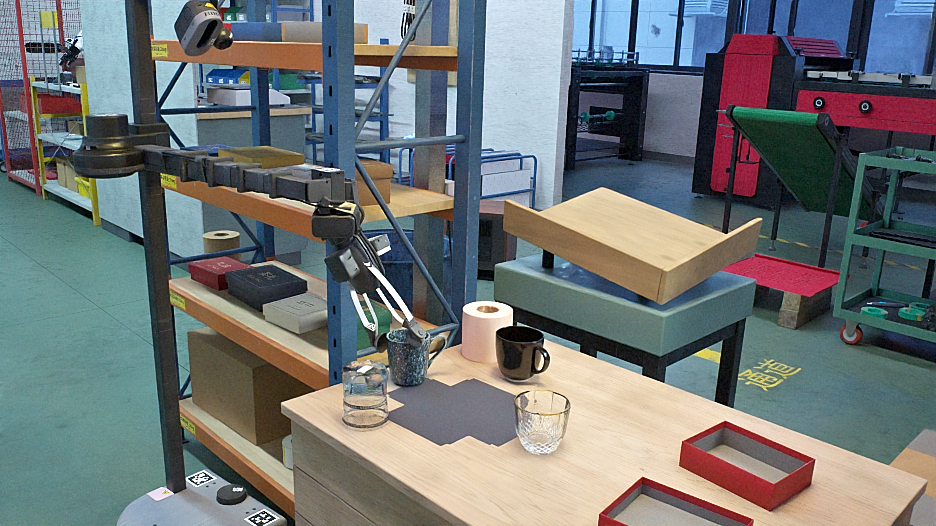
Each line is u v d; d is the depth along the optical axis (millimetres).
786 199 6600
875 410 2838
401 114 6706
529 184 5654
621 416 1384
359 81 6477
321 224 1312
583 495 1134
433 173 2007
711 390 2976
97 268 4301
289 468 2063
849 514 1099
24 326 3408
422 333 1421
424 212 1779
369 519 1274
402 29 6302
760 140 4441
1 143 7114
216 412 2307
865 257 4768
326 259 1376
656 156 9278
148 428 2553
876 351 3417
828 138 4041
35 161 6122
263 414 2162
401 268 2489
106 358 3098
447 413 1376
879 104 5659
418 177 2028
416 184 2039
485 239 4227
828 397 2939
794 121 4024
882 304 3608
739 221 6021
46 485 2202
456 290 1875
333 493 1345
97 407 2684
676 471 1206
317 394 1435
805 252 5128
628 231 1991
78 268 4290
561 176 5646
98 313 3601
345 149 1521
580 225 2016
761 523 1075
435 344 1900
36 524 2022
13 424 2542
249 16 2353
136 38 1609
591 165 8697
